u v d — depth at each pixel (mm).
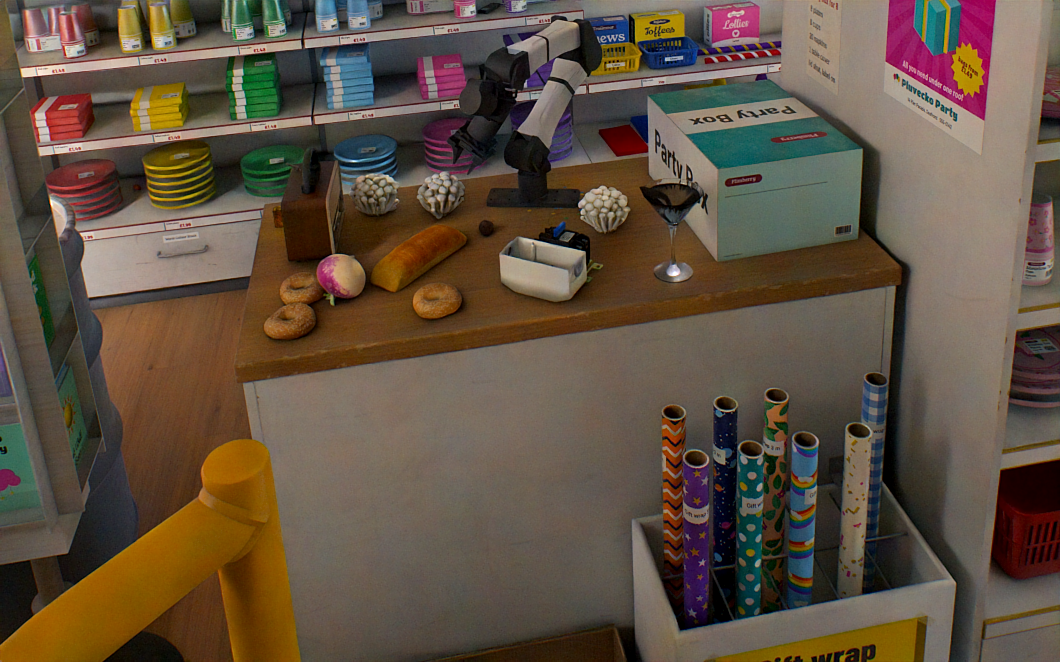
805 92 2165
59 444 1697
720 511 1737
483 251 1916
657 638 1702
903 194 1790
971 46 1535
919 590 1637
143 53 3247
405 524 1762
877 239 1906
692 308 1727
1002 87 1469
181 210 3414
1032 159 1435
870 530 1803
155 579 1041
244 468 1131
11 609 2107
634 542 1814
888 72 1797
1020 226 1467
